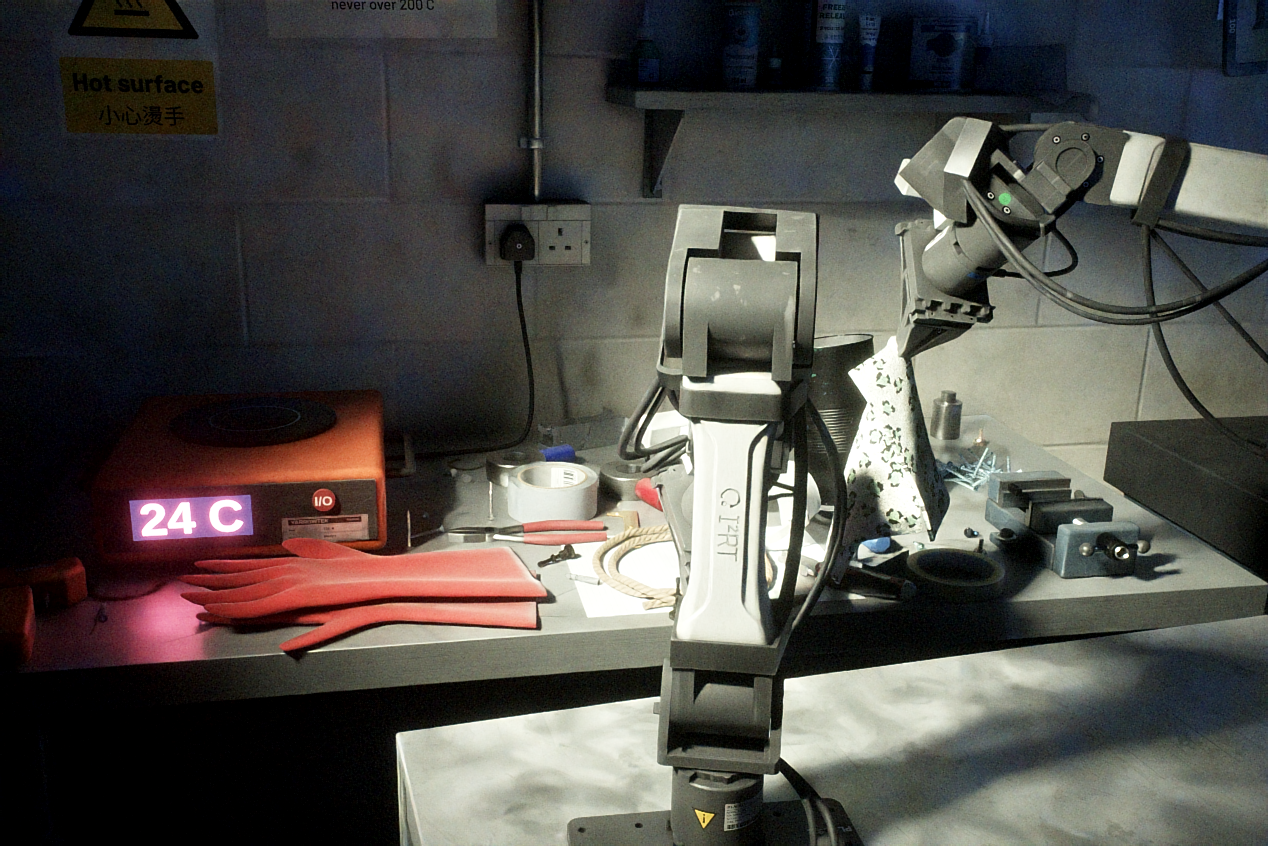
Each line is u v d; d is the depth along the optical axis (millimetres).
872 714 1036
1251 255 1991
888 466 1194
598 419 1791
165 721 1818
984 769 960
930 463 1210
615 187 1754
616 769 948
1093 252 1934
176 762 1880
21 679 1114
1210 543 1733
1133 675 1113
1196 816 909
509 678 1269
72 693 1127
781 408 746
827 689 1075
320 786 1940
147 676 1137
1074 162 977
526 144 1692
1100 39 1833
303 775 1928
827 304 1871
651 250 1792
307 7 1605
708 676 815
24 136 1586
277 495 1312
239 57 1608
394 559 1305
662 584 1320
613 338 1820
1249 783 952
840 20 1671
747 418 749
